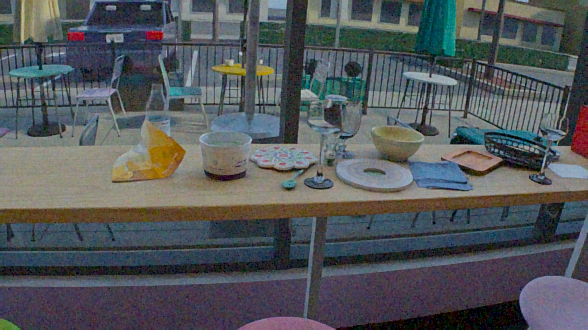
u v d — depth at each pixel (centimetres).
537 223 207.5
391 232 200.9
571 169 128.1
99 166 102.1
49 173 95.5
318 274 141.8
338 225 301.1
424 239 191.5
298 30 136.2
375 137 119.6
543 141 285.8
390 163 116.6
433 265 179.7
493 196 104.1
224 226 242.1
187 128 489.4
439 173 111.7
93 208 82.3
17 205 79.3
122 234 264.9
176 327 161.9
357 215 101.5
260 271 167.7
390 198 97.8
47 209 80.0
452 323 196.0
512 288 198.5
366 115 609.1
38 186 88.5
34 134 425.4
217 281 159.1
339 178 106.7
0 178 90.3
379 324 184.2
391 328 187.1
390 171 111.1
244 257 168.2
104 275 154.2
